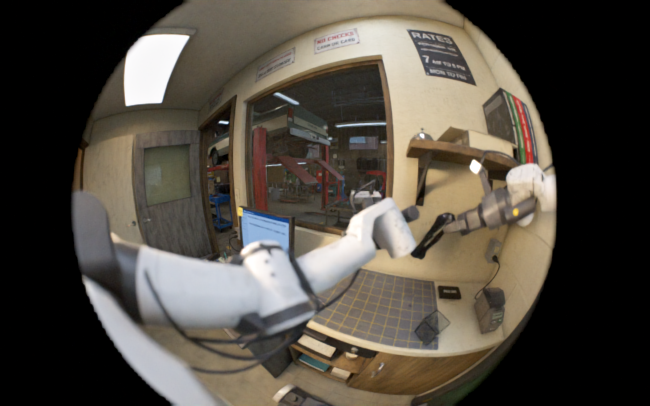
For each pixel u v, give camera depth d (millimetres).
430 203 525
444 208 492
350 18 391
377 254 696
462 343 161
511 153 130
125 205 762
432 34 207
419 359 234
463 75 246
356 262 235
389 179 641
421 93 423
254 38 560
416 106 457
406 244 256
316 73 682
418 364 235
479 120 294
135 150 780
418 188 498
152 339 386
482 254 385
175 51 277
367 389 401
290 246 668
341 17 393
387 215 275
